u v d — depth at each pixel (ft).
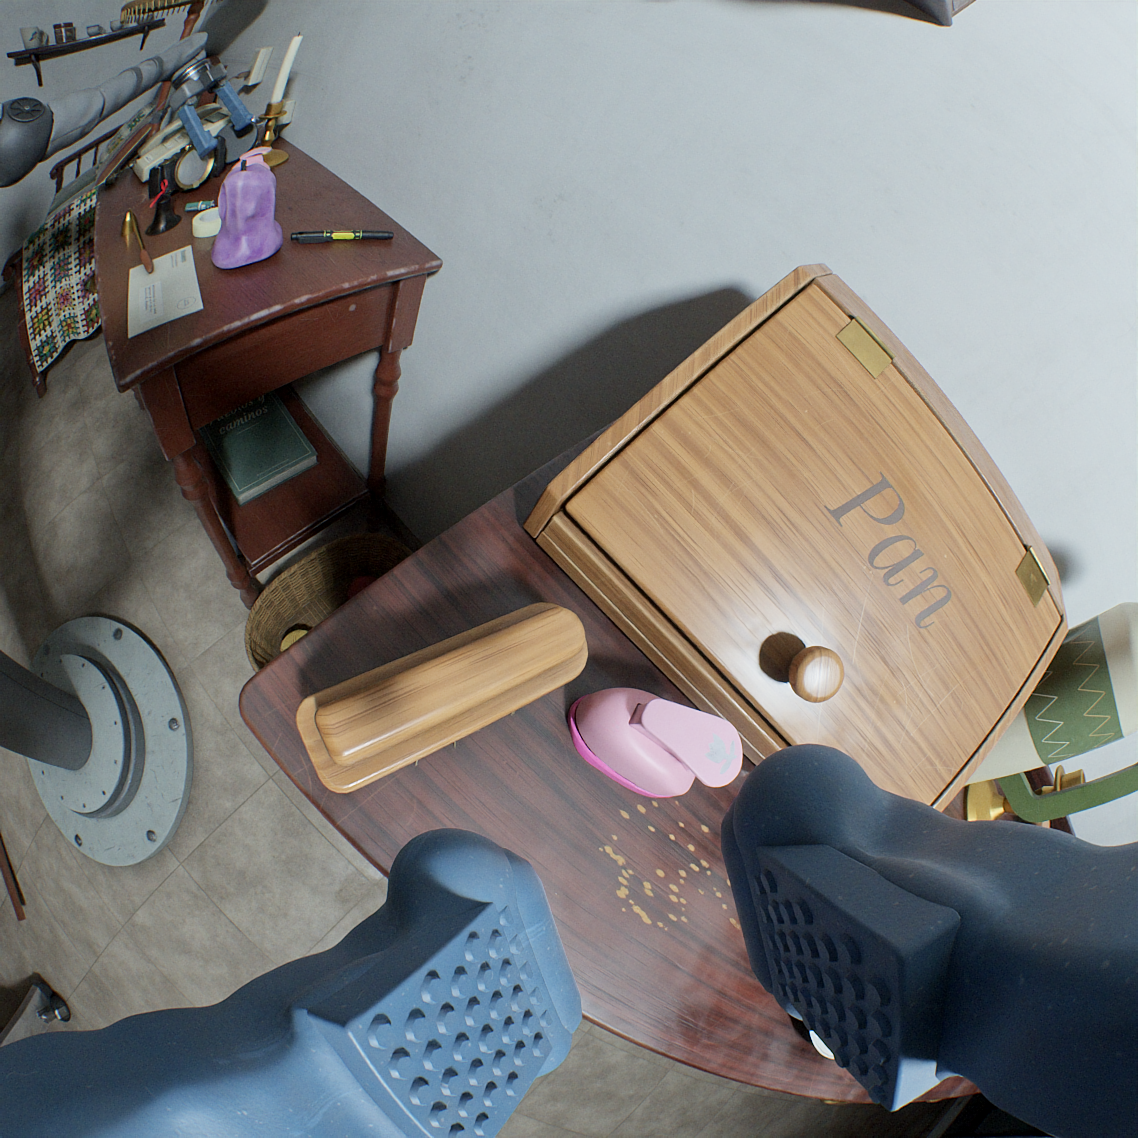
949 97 0.513
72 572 2.065
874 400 0.725
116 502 2.463
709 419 0.718
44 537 1.935
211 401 1.333
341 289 1.375
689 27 0.713
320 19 0.933
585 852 0.634
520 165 1.279
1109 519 0.837
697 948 0.625
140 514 2.565
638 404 0.716
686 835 0.715
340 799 0.518
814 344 0.724
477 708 0.560
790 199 0.954
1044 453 0.907
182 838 1.920
